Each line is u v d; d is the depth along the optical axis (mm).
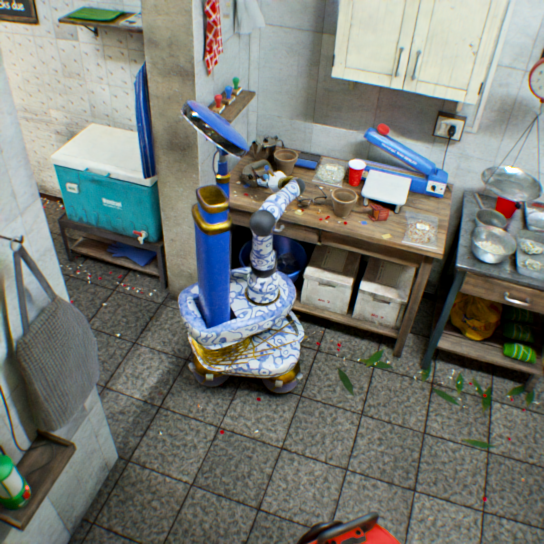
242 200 2433
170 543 2017
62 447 1588
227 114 2186
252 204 2414
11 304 1353
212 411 2470
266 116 2735
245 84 2610
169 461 2275
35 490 1481
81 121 3163
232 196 2453
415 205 2464
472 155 2493
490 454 2349
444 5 1872
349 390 2584
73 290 3008
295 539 2050
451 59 1986
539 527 2101
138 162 2688
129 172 2622
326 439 2386
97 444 2047
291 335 2487
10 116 1178
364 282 2644
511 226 2412
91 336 1599
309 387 2592
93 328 2810
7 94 1150
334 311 2774
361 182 2586
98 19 2469
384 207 2441
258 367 2349
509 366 2530
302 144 2770
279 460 2302
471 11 1853
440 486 2231
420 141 2539
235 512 2122
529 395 2591
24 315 1307
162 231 2883
